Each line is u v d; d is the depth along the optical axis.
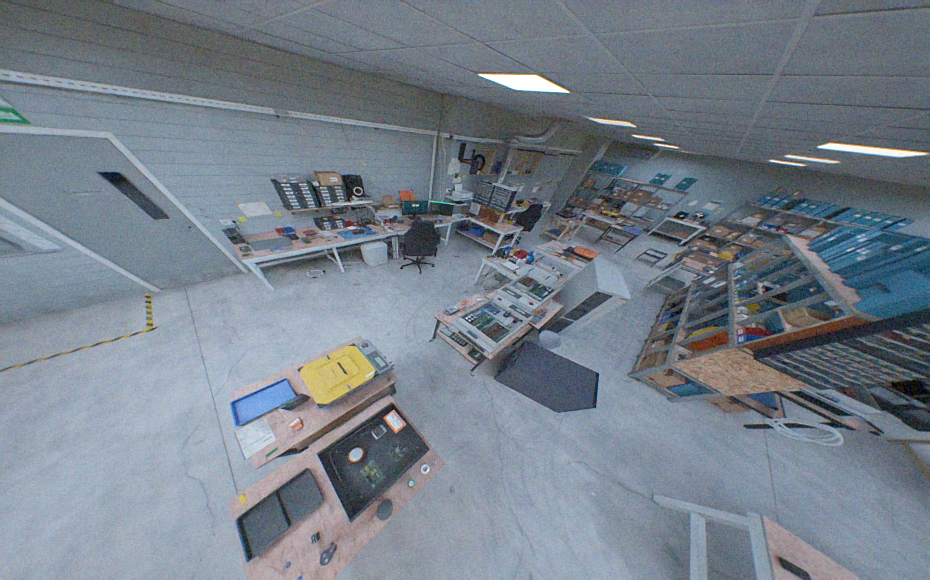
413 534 1.447
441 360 2.539
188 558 1.257
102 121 1.710
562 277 3.121
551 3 0.660
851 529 1.794
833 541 1.717
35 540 1.235
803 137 1.899
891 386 3.102
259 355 2.284
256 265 3.148
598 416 2.262
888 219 4.851
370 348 1.626
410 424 1.361
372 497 1.079
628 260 5.745
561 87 1.584
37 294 2.176
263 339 2.439
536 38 0.899
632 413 2.340
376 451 1.227
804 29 0.582
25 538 1.236
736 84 1.024
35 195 1.772
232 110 2.059
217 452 1.637
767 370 1.765
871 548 1.714
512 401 2.264
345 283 3.408
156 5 1.335
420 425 1.969
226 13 1.255
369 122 2.722
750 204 6.013
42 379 1.853
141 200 2.129
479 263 4.510
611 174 6.687
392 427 1.207
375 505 1.060
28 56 1.397
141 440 1.632
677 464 2.003
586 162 6.798
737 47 0.724
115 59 1.566
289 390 1.419
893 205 4.929
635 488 1.814
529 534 1.520
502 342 1.845
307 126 2.468
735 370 1.915
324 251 3.813
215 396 1.929
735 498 1.855
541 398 2.163
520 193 6.495
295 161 2.640
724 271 3.636
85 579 1.163
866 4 0.479
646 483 1.853
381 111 2.795
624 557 1.495
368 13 0.942
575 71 1.225
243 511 0.988
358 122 2.653
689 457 2.066
